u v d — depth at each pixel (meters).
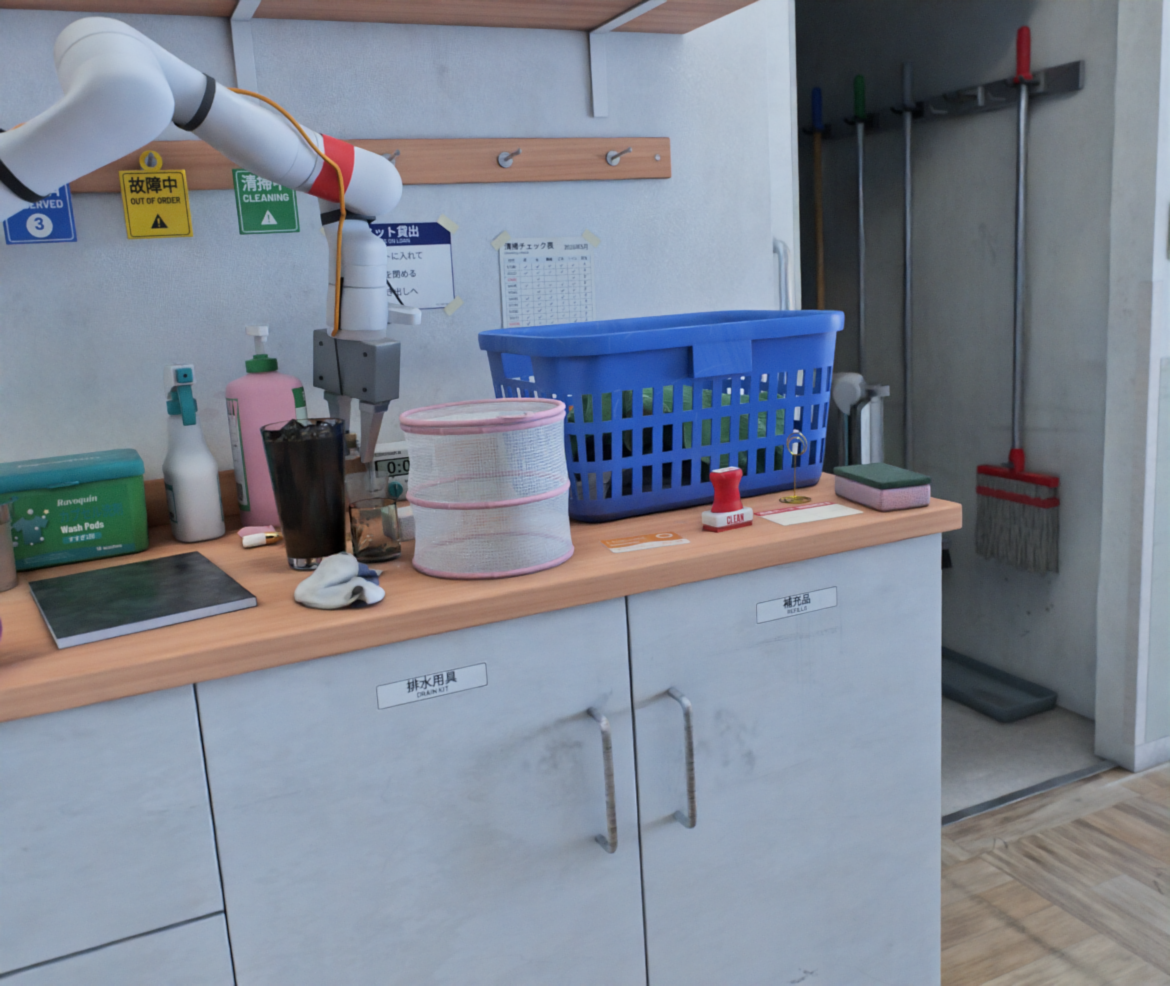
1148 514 2.184
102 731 0.875
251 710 0.924
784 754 1.182
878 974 1.295
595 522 1.229
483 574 1.024
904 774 1.264
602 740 1.041
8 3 1.203
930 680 1.259
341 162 1.187
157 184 1.269
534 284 1.549
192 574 1.074
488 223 1.507
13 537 1.154
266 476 1.291
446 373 1.513
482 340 1.332
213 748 0.915
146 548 1.228
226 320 1.378
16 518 1.152
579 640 1.051
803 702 1.183
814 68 3.163
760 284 1.713
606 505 1.216
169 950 0.925
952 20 2.658
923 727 1.266
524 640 1.026
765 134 1.676
